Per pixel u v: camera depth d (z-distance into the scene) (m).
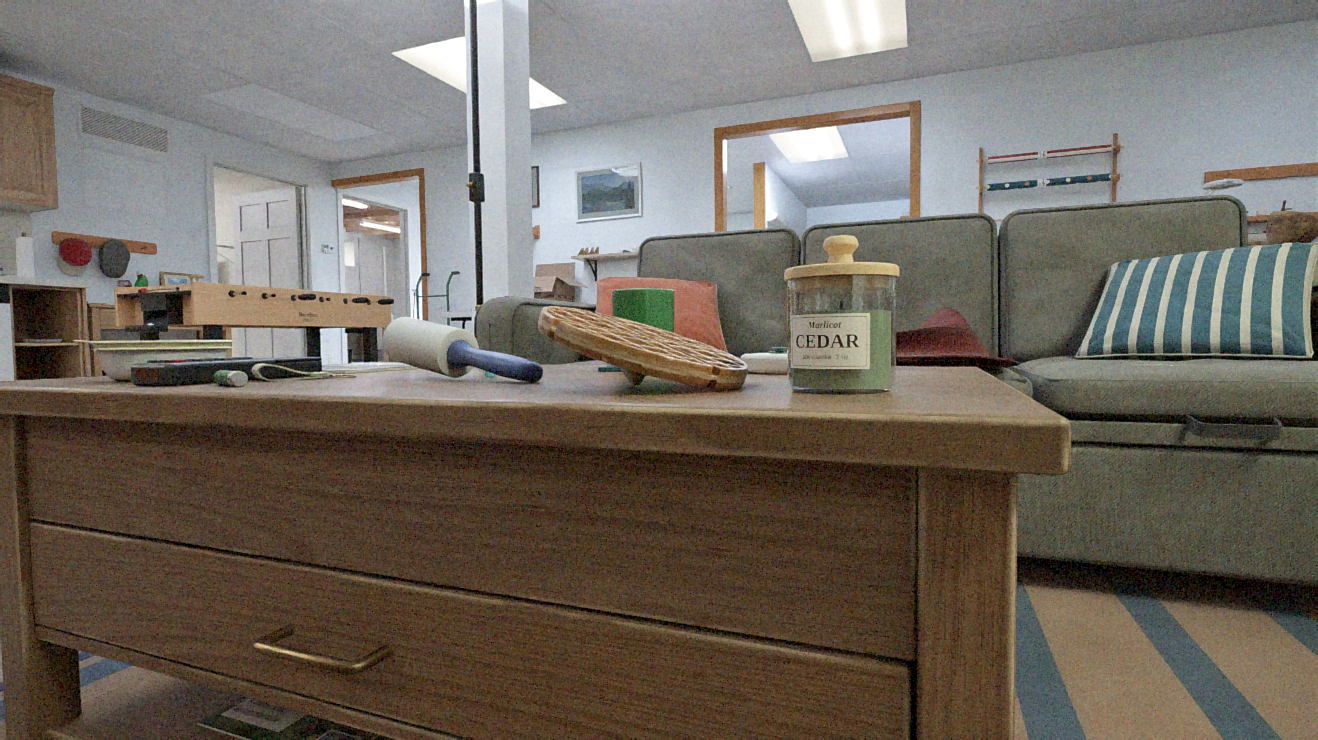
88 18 3.629
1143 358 1.470
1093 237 1.785
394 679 0.526
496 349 1.689
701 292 2.027
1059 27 3.858
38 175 4.184
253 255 6.689
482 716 0.495
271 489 0.572
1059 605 1.192
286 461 0.563
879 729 0.386
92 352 4.423
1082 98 4.220
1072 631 1.087
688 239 2.248
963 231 1.912
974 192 4.476
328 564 0.550
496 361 0.623
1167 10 3.668
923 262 1.940
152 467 0.632
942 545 0.361
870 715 0.388
